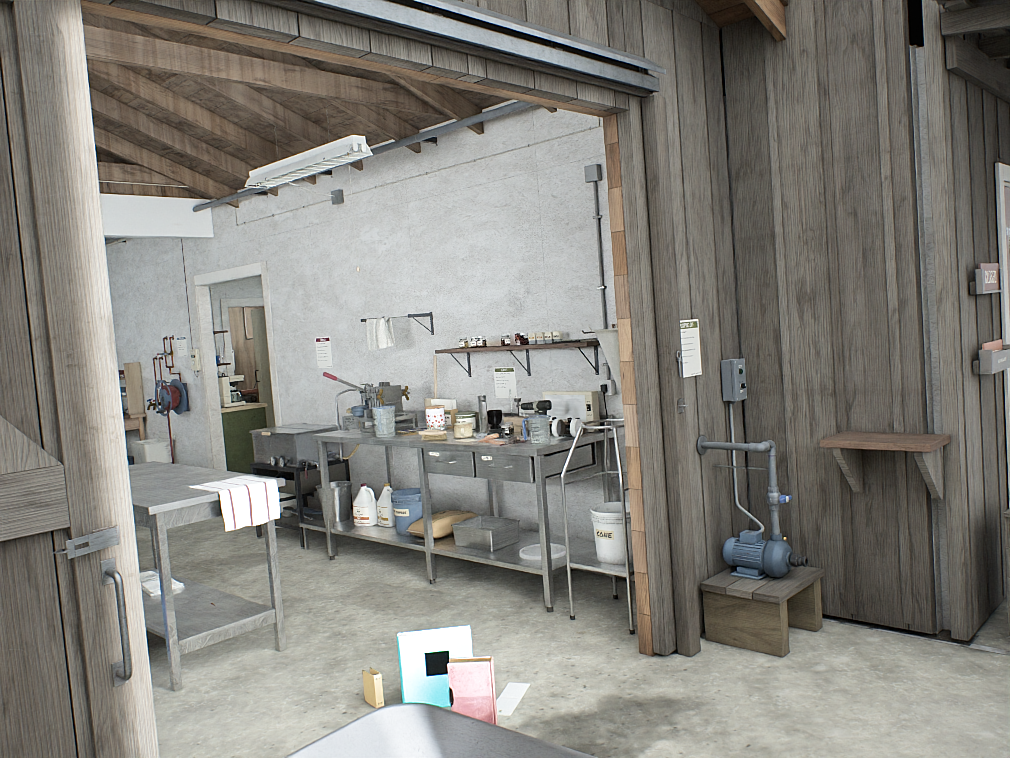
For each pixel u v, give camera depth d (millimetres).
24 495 1803
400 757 2114
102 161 7140
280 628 4172
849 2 3698
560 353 5067
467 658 3242
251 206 7318
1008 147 4233
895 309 3685
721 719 3138
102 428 1922
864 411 3828
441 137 5596
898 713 3077
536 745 1970
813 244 3916
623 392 3730
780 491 4149
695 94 3958
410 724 2183
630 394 3705
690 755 2901
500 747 2029
